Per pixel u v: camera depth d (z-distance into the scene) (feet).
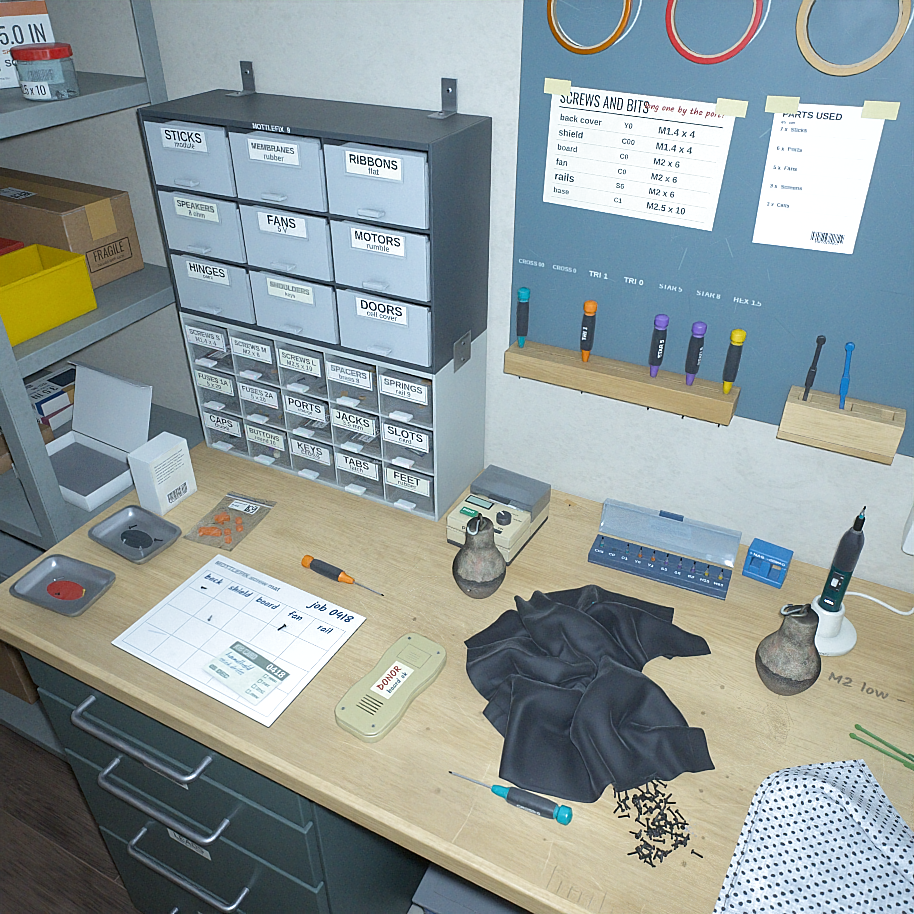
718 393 3.257
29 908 5.242
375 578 3.543
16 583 3.411
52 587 3.455
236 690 3.016
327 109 3.390
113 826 4.277
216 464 4.275
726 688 3.036
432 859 2.569
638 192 3.092
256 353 3.844
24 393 3.628
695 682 3.060
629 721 2.873
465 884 4.137
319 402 4.240
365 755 2.800
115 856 4.545
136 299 4.121
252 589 3.473
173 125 3.378
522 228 3.396
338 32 3.395
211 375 4.081
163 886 4.408
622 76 2.908
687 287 3.193
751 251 3.008
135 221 4.543
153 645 3.208
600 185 3.147
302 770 2.751
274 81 3.661
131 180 4.395
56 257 3.977
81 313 3.955
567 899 2.387
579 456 3.932
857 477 3.324
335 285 3.423
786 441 3.390
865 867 2.454
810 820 2.584
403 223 3.096
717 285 3.133
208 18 3.653
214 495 4.049
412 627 3.300
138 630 3.276
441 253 3.170
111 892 5.331
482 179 3.323
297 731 2.882
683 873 2.450
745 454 3.510
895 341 2.931
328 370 3.678
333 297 3.464
